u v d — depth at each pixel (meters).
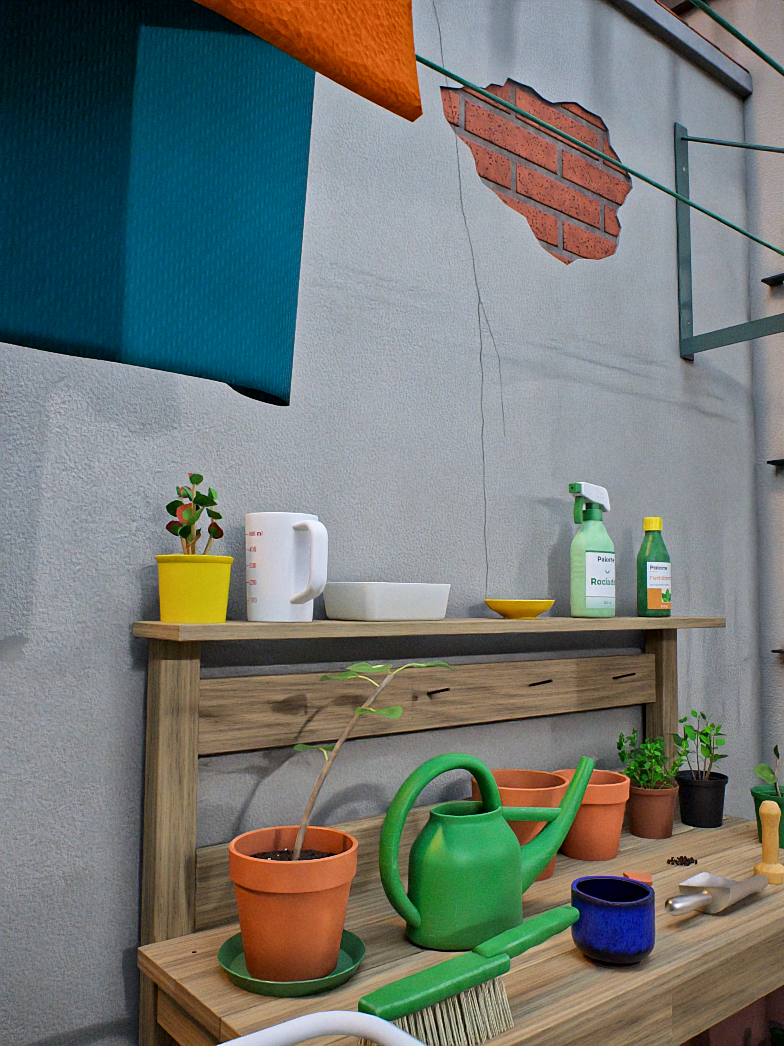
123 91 0.409
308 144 0.494
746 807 1.834
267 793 1.102
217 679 1.028
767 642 1.892
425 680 1.234
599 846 1.254
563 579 1.493
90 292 0.393
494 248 1.431
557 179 1.559
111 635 0.985
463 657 1.333
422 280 1.324
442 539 1.319
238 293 0.442
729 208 1.935
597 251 1.618
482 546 1.373
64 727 0.946
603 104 1.652
